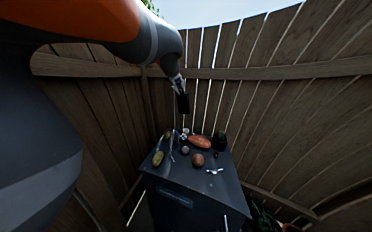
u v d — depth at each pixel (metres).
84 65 0.431
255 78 0.552
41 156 0.087
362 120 0.568
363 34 0.464
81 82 0.459
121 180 0.789
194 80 0.699
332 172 0.712
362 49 0.478
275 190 0.916
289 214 0.981
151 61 0.285
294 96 0.578
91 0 0.092
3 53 0.118
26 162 0.082
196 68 0.621
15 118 0.087
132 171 0.899
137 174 0.984
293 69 0.501
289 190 0.870
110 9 0.105
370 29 0.459
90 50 0.482
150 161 0.568
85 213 0.541
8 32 0.100
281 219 1.042
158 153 0.569
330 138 0.629
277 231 0.692
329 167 0.704
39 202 0.090
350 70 0.474
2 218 0.079
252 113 0.678
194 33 0.581
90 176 0.491
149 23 0.217
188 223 0.615
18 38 0.107
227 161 0.580
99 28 0.111
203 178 0.485
